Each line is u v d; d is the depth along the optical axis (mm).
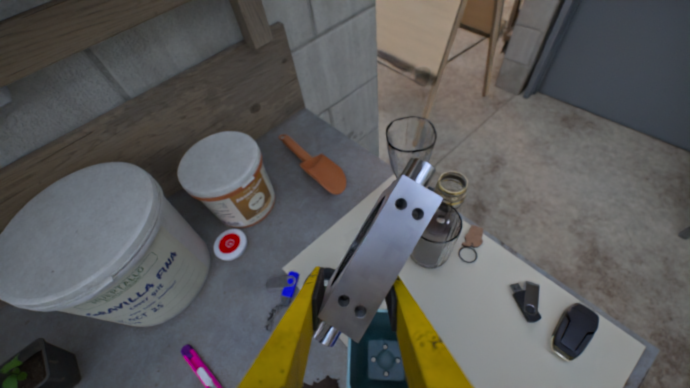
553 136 1690
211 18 515
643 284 1199
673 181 1436
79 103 460
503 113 1844
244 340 441
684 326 1101
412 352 88
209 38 531
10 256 355
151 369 434
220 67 541
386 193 153
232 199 476
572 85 1729
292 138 677
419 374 79
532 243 1356
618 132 1646
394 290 126
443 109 1935
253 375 76
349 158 619
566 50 1646
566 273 1263
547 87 1840
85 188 405
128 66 476
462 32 2422
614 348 373
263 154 660
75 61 429
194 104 547
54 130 458
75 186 410
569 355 367
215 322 461
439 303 431
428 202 124
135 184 396
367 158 612
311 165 609
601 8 1432
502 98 1921
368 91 916
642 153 1549
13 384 374
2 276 339
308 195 578
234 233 537
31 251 355
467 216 1476
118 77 475
